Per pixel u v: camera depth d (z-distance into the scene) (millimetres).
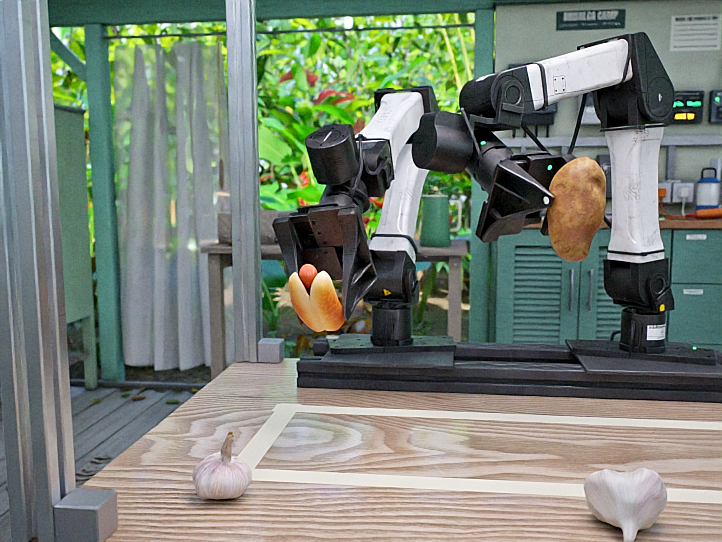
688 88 3081
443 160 828
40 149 574
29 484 598
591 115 3069
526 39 3146
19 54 540
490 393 1015
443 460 774
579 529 618
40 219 566
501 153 833
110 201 3543
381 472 742
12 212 568
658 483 603
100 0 3406
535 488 701
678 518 637
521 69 854
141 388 3566
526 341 2904
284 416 922
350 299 792
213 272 2788
